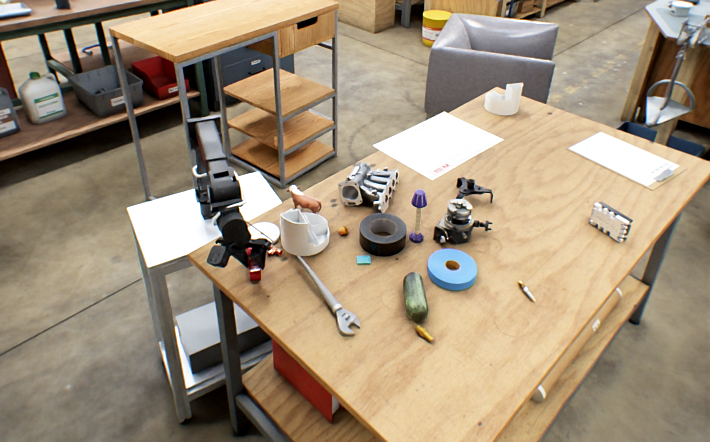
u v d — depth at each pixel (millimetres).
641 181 1917
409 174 1929
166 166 3374
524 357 1295
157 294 1669
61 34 5217
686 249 2836
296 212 1559
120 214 2975
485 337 1339
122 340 2288
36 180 3230
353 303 1420
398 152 2051
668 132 3454
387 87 4408
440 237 1602
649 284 2297
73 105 3597
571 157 2048
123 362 2201
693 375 2215
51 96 3365
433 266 1505
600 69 4792
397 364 1269
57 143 3577
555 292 1471
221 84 3196
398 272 1517
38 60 4690
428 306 1417
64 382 2131
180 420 1967
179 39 2486
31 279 2573
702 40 3069
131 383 2124
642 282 2310
